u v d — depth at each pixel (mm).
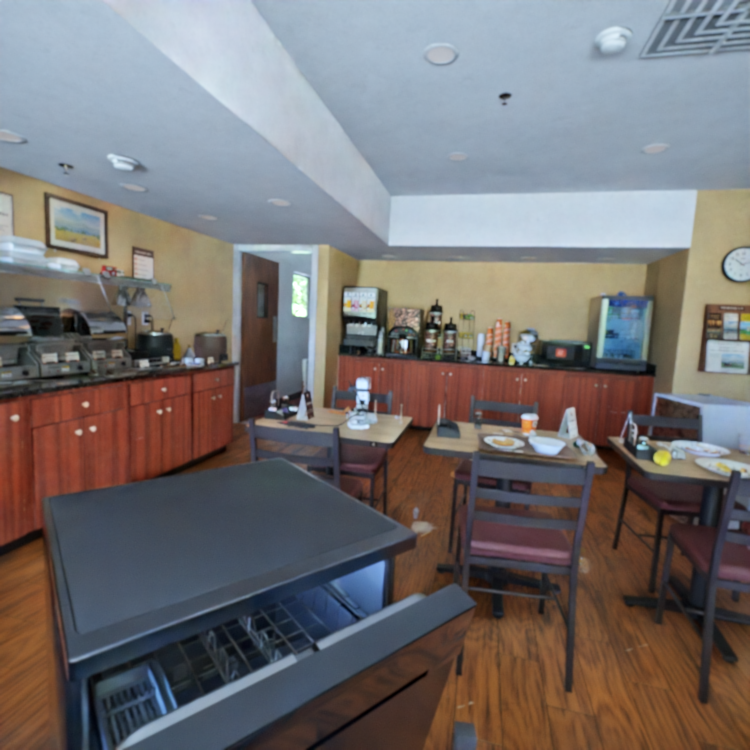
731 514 1511
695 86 2346
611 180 3839
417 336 5290
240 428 5092
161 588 690
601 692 1593
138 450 3011
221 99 1726
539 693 1575
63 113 1895
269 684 589
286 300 6580
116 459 2832
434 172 3856
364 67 2320
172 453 3350
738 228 3934
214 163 2427
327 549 832
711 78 2267
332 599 1127
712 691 1622
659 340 4585
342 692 623
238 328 5229
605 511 3221
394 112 2798
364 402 2300
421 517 2970
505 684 1608
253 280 5390
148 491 1060
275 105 2140
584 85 2388
